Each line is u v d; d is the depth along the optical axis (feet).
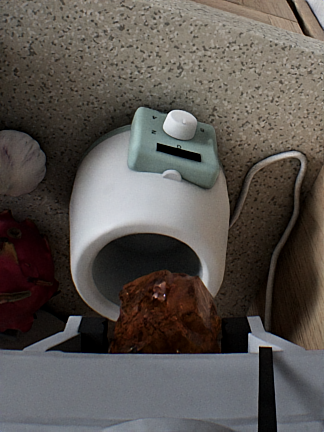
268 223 1.917
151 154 1.487
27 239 1.698
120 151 1.583
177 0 1.694
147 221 1.377
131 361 0.576
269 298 1.774
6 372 0.536
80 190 1.558
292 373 0.562
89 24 1.610
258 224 1.915
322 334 1.512
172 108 1.727
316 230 1.746
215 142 1.633
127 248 1.698
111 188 1.475
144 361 0.578
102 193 1.475
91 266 1.431
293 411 0.497
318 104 1.761
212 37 1.653
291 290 1.780
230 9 2.184
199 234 1.410
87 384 0.528
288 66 1.705
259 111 1.754
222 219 1.550
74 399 0.502
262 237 1.937
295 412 0.495
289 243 1.905
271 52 1.685
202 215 1.462
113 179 1.499
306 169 1.827
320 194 1.795
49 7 1.582
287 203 1.891
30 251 1.676
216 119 1.753
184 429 0.401
